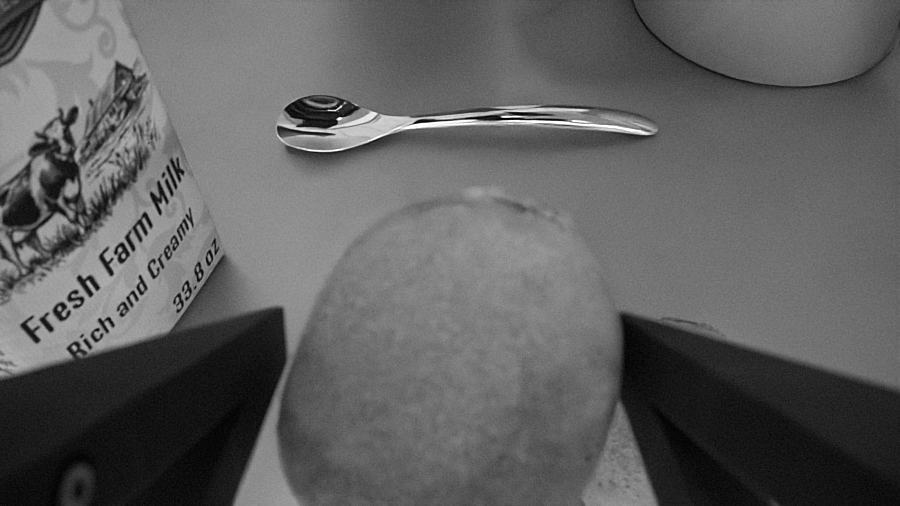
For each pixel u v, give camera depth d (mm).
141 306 212
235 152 281
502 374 95
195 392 87
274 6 328
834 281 247
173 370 82
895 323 238
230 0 331
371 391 97
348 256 107
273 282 249
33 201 162
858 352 233
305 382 103
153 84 191
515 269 99
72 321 190
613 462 179
